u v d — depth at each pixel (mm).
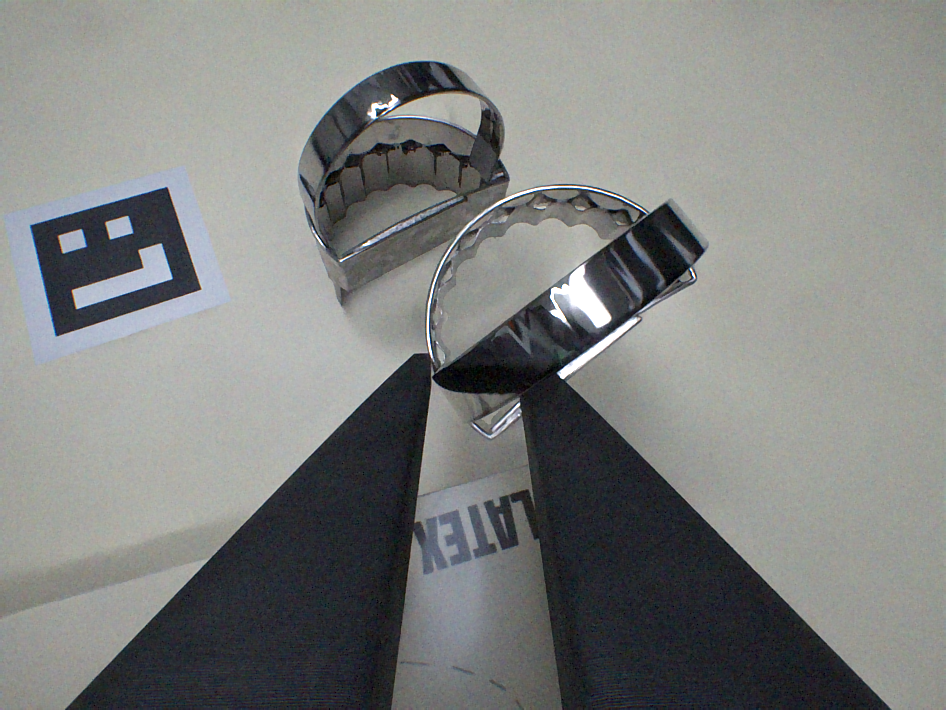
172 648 75
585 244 292
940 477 263
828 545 247
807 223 309
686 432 260
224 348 256
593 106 327
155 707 68
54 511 226
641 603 82
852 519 252
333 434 123
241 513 232
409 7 343
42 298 257
